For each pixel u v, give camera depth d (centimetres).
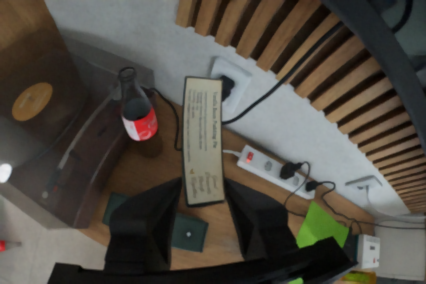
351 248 54.5
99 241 16.7
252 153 37.7
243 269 5.7
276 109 31.1
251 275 5.6
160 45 18.0
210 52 20.4
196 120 10.0
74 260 28.9
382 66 5.9
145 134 19.1
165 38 16.8
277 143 42.2
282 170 40.5
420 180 34.8
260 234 7.4
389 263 61.7
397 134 24.7
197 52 20.3
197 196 10.6
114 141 17.8
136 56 19.2
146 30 14.3
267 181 42.5
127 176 22.9
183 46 18.9
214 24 14.8
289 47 17.6
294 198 46.5
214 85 10.4
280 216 8.2
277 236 7.6
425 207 48.6
